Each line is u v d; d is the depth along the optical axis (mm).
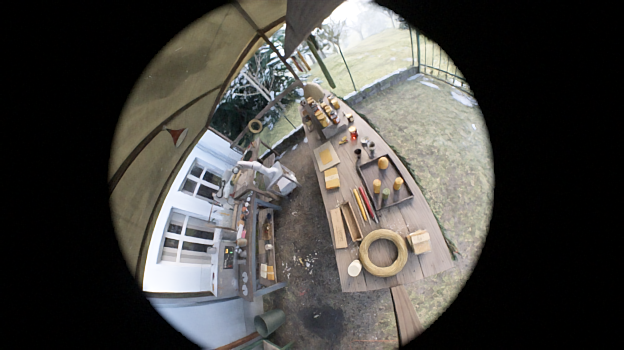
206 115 1636
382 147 689
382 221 531
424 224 385
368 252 506
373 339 500
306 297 1165
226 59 857
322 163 955
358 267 423
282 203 2215
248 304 1259
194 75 562
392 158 595
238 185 1915
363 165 722
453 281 373
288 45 324
